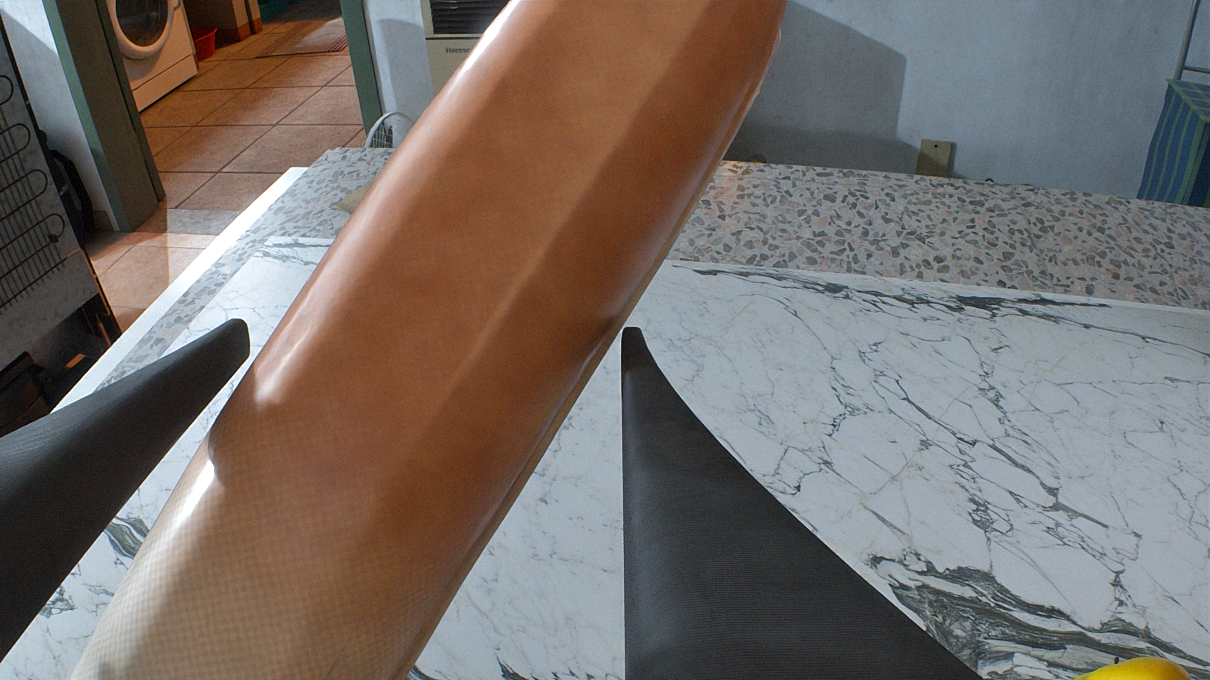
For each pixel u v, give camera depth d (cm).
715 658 6.9
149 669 12.8
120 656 12.9
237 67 375.4
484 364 13.8
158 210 259.9
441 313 13.8
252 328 72.1
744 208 84.3
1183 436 55.0
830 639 7.1
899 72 169.6
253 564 13.1
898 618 7.5
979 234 78.6
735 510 9.3
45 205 155.8
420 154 14.5
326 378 13.6
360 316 13.8
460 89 14.9
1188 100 135.2
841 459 56.1
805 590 7.8
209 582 13.1
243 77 361.7
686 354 65.9
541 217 14.1
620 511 53.7
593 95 14.5
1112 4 148.0
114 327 182.8
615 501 54.4
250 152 290.5
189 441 60.8
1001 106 168.2
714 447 11.0
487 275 13.9
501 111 14.4
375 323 13.8
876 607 7.6
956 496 52.7
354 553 13.2
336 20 422.3
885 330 66.9
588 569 50.2
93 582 50.3
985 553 48.9
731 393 62.0
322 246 82.6
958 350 64.4
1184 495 50.7
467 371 13.7
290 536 13.2
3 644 8.6
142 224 253.0
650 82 14.5
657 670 7.0
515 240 14.0
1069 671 41.8
